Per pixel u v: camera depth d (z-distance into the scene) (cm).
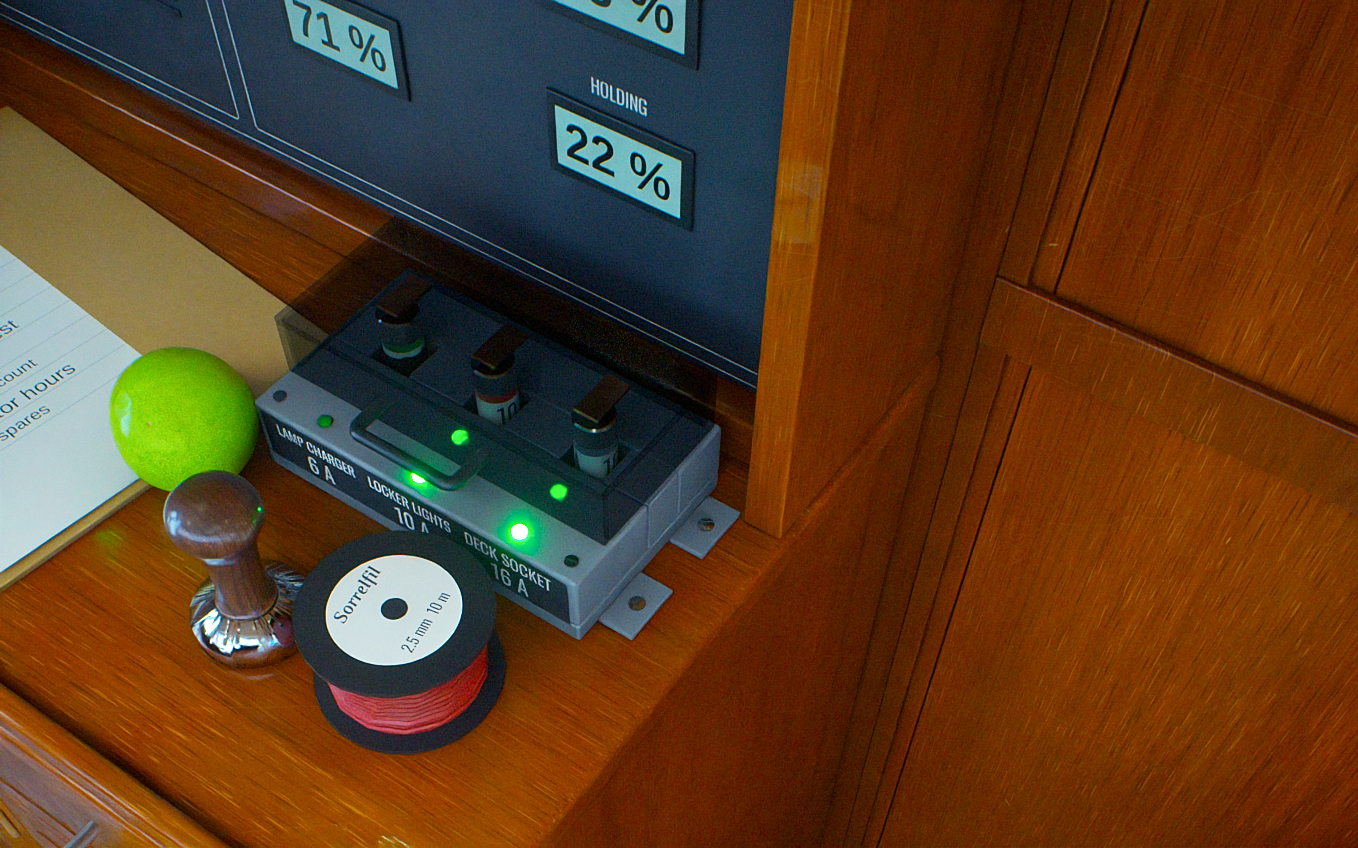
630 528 64.5
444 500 65.3
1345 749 80.1
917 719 104.2
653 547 68.1
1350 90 54.6
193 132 82.1
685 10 55.5
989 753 101.6
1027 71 62.0
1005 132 64.8
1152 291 66.2
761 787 94.5
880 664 101.7
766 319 58.7
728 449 72.0
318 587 61.9
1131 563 79.7
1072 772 97.3
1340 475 66.6
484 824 61.4
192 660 66.0
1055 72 60.8
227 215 82.5
